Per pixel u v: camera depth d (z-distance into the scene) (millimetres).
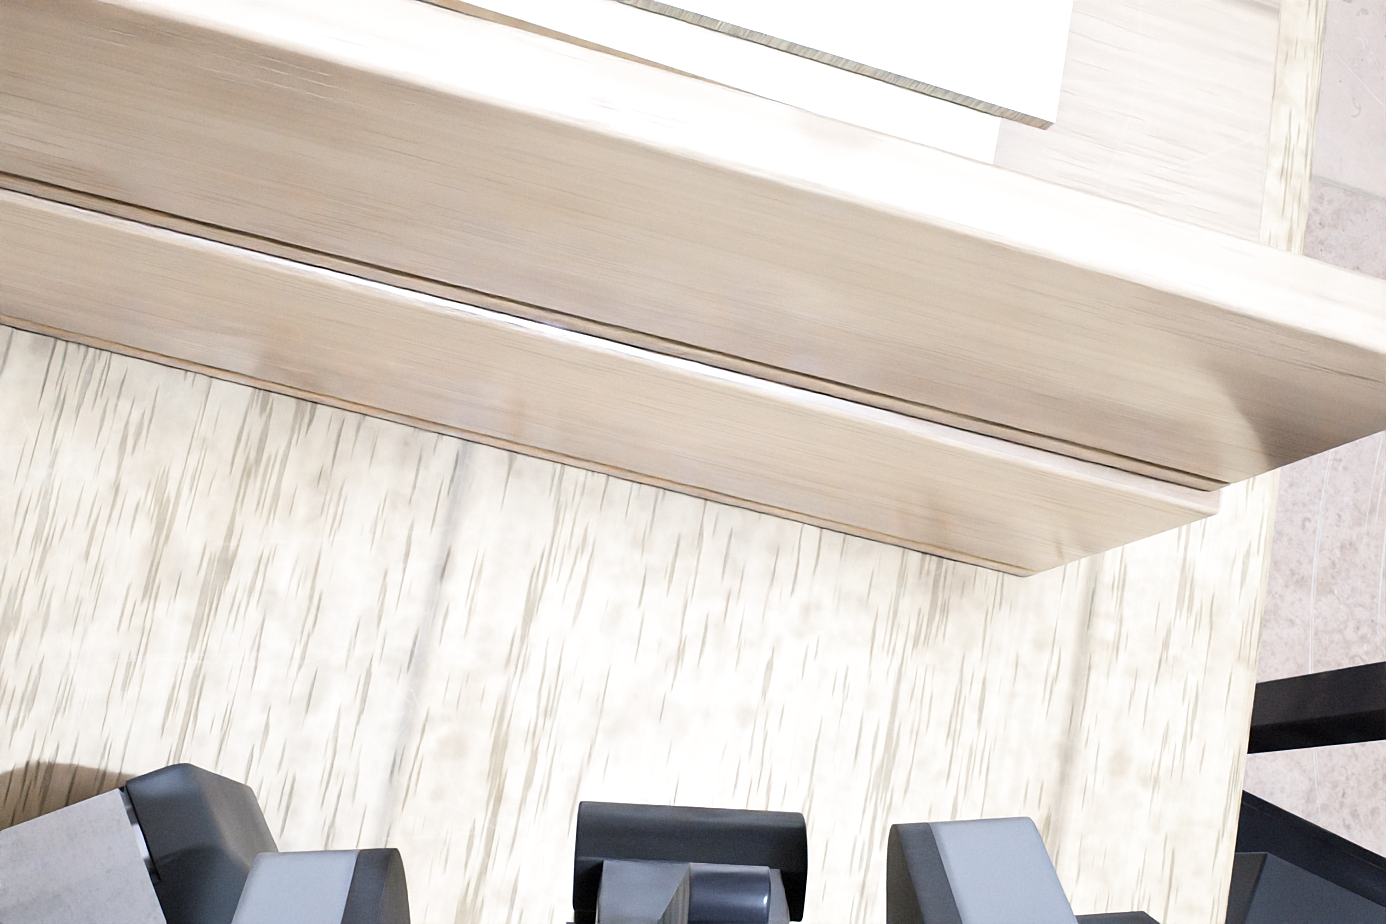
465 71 173
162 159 202
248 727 277
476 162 188
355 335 249
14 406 277
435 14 173
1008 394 229
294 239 220
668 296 216
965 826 92
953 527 288
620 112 176
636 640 294
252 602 280
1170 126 257
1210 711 317
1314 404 212
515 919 281
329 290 232
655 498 299
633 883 95
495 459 294
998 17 238
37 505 275
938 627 307
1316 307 191
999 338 210
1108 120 254
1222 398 216
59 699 270
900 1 235
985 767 305
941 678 306
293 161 196
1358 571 1251
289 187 204
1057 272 188
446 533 290
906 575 307
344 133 186
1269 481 328
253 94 181
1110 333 202
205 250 226
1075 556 292
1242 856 937
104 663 273
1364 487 1264
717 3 229
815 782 297
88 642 273
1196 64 260
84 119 195
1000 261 188
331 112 182
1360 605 1246
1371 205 1310
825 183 180
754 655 298
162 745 273
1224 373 208
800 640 301
